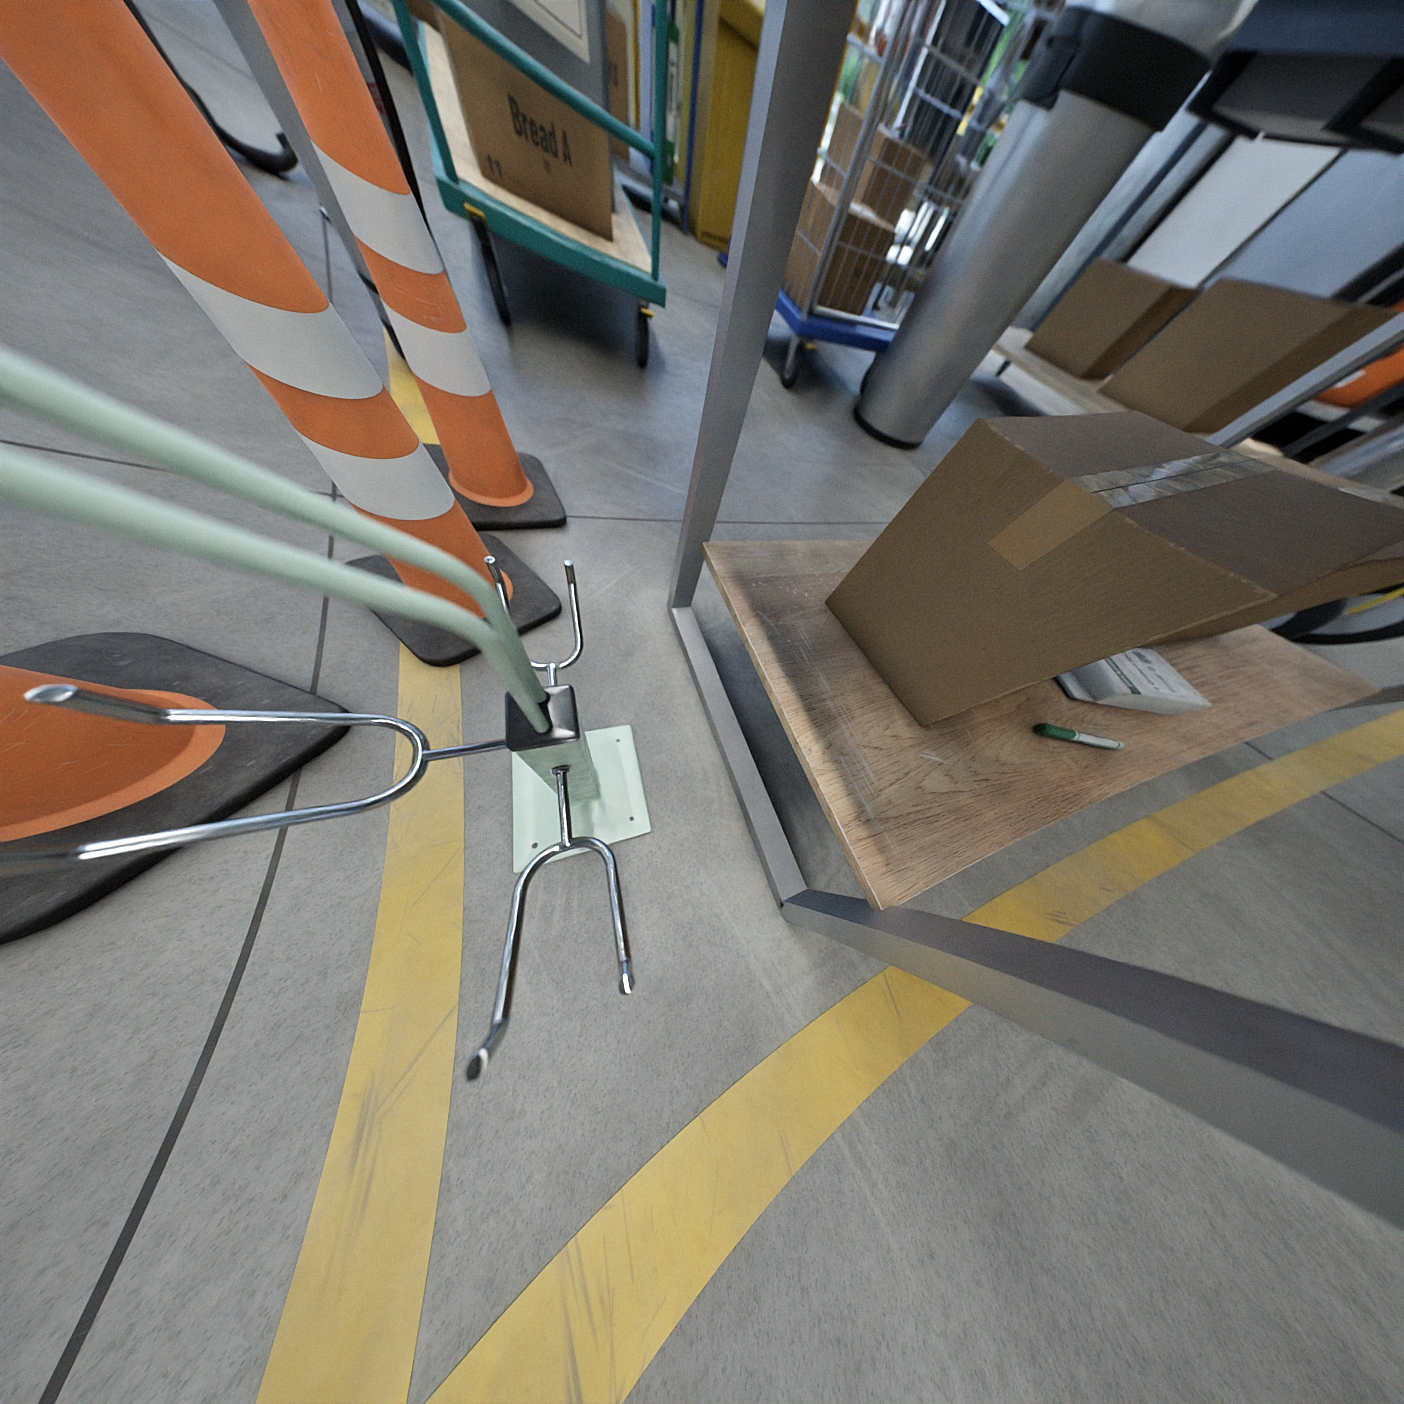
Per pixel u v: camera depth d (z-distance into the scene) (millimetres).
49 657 433
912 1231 395
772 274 331
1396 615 1236
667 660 669
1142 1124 501
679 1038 403
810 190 1368
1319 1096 144
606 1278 333
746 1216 365
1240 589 268
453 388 582
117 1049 337
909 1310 375
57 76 257
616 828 487
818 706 454
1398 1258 519
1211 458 420
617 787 516
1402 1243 528
